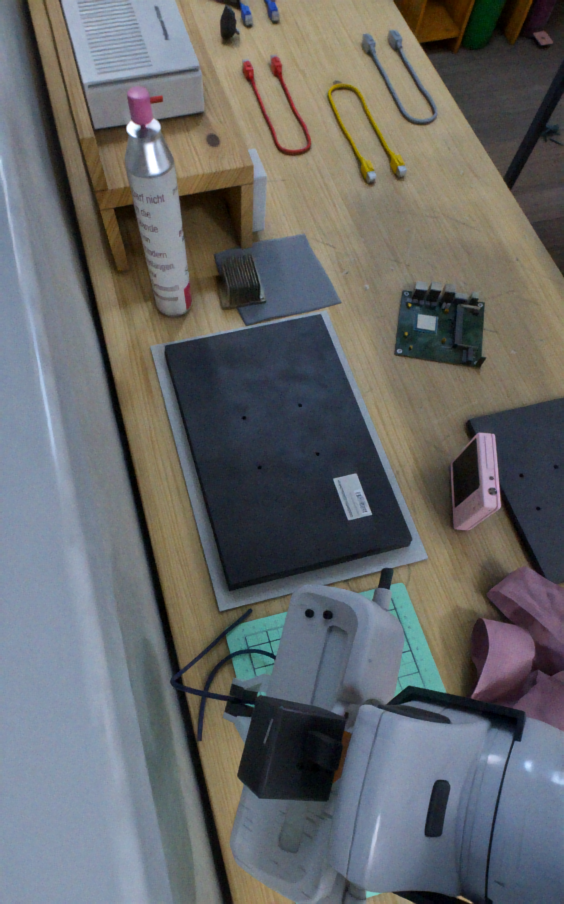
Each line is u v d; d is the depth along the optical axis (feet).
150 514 1.482
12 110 0.583
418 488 1.517
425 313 1.725
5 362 0.413
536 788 0.448
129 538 1.222
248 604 1.389
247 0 2.311
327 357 1.590
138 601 1.106
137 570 1.216
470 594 1.412
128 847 0.305
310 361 1.584
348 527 1.404
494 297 1.758
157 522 1.474
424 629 1.379
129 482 1.538
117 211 1.875
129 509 1.368
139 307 1.730
